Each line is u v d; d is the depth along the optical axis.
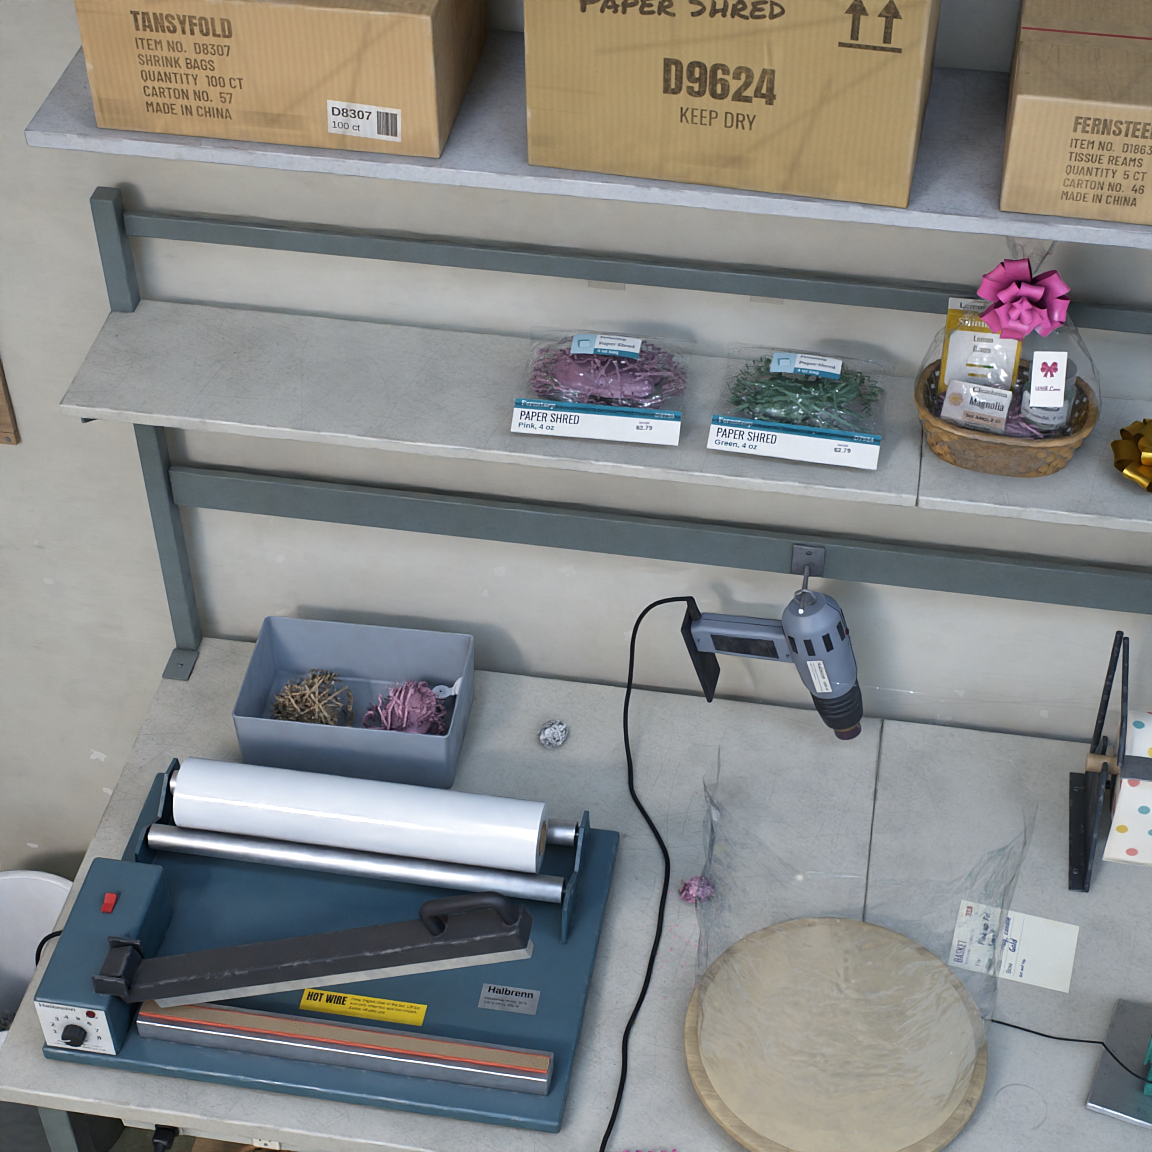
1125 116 1.984
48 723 3.298
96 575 3.049
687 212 2.460
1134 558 2.703
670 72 2.034
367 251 2.515
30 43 2.453
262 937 2.631
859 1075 2.472
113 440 2.861
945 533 2.727
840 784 2.847
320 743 2.806
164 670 2.998
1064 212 2.066
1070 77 2.012
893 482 2.383
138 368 2.537
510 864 2.605
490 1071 2.453
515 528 2.776
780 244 2.468
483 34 2.295
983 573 2.693
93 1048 2.502
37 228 2.636
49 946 2.659
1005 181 2.055
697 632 2.763
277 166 2.170
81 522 2.980
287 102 2.133
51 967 2.484
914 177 2.123
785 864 2.749
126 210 2.594
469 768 2.869
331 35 2.072
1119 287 2.431
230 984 2.415
